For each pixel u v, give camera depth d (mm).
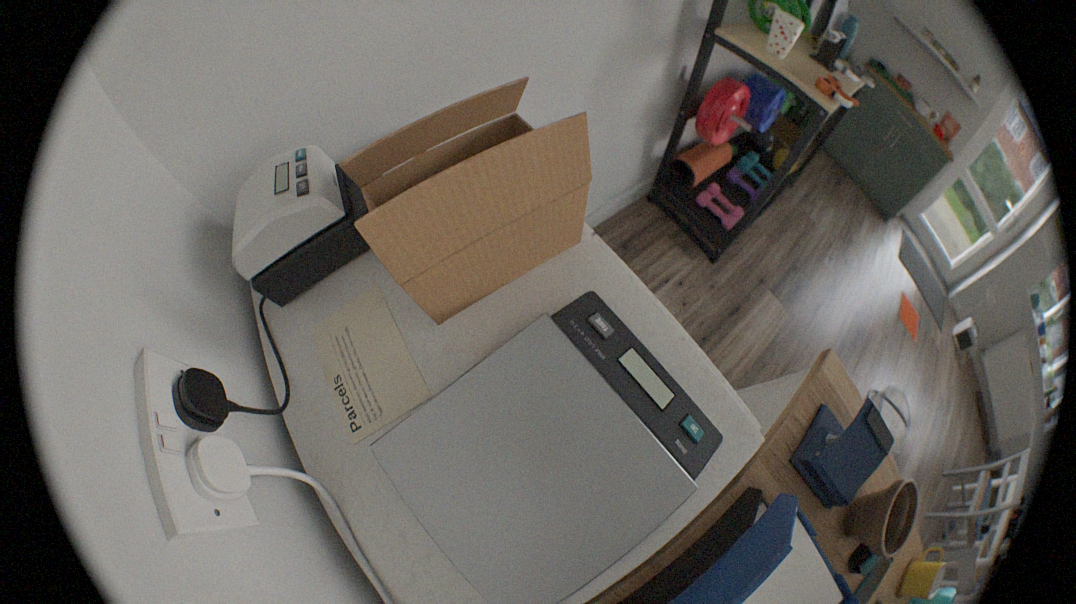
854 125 1228
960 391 865
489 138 316
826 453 259
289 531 192
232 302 308
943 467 704
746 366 1080
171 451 99
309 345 313
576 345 280
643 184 1293
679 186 1252
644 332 314
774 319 1147
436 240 220
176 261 208
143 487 67
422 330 318
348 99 370
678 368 299
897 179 1121
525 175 223
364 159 225
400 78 399
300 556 180
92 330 62
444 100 488
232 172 306
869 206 1433
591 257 346
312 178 266
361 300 331
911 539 195
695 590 198
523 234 275
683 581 224
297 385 295
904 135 901
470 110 251
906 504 182
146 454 83
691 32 652
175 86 141
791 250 1275
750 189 1211
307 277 318
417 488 228
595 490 228
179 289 203
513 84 241
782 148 1381
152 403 101
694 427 255
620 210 1347
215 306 265
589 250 350
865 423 241
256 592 105
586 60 587
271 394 305
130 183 126
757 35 606
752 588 154
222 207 327
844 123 1292
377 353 308
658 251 1268
